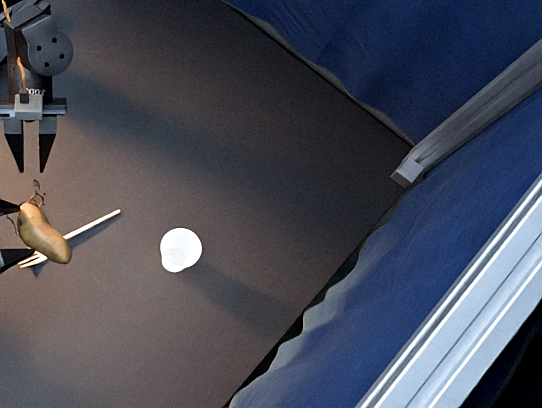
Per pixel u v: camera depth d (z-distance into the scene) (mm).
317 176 1523
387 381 512
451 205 1108
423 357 491
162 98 1560
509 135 1112
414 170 1490
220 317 1455
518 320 497
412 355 497
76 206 1504
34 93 1075
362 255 1462
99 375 1427
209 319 1454
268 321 1454
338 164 1530
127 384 1424
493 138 1162
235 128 1546
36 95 1040
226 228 1496
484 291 501
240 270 1477
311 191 1516
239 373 1430
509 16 1143
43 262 1477
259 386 1257
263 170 1525
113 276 1472
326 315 1318
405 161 1495
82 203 1505
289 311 1459
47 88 1084
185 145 1536
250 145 1538
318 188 1518
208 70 1575
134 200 1508
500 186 912
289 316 1457
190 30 1596
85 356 1435
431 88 1388
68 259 1166
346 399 780
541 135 916
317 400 880
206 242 1489
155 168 1524
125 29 1596
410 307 846
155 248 1485
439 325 497
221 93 1564
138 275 1473
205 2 1612
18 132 1087
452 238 892
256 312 1458
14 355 1434
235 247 1487
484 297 501
